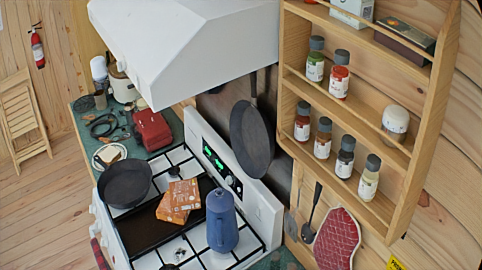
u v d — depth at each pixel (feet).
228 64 2.747
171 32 2.628
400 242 2.699
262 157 4.245
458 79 1.808
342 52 2.497
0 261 7.577
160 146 6.000
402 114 2.155
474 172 1.838
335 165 3.034
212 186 5.211
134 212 4.869
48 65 10.392
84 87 8.368
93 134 6.334
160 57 2.534
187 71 2.556
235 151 4.548
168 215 4.671
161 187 5.440
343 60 2.467
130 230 4.639
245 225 4.638
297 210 4.082
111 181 5.313
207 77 2.685
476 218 1.861
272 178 4.365
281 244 4.720
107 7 3.640
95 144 6.243
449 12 1.554
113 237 4.658
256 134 4.255
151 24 2.864
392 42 1.938
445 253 2.228
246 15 2.640
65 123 11.637
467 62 1.693
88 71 7.615
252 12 2.659
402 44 1.874
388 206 2.637
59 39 10.275
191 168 5.736
